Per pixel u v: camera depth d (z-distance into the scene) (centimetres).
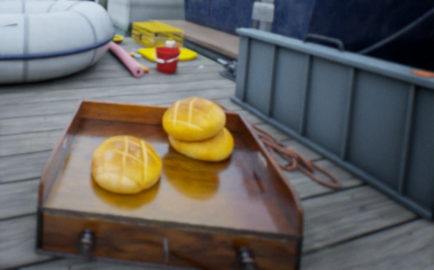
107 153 69.8
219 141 79.2
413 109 79.1
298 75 112.3
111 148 71.2
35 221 68.1
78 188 65.3
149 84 160.1
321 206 77.9
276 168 66.5
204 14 391.2
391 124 84.4
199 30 355.6
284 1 274.9
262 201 64.5
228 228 57.2
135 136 87.9
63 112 122.6
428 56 306.5
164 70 179.1
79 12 165.7
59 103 130.6
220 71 185.6
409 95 79.2
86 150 79.6
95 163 68.8
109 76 169.2
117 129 91.3
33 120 114.4
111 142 73.7
